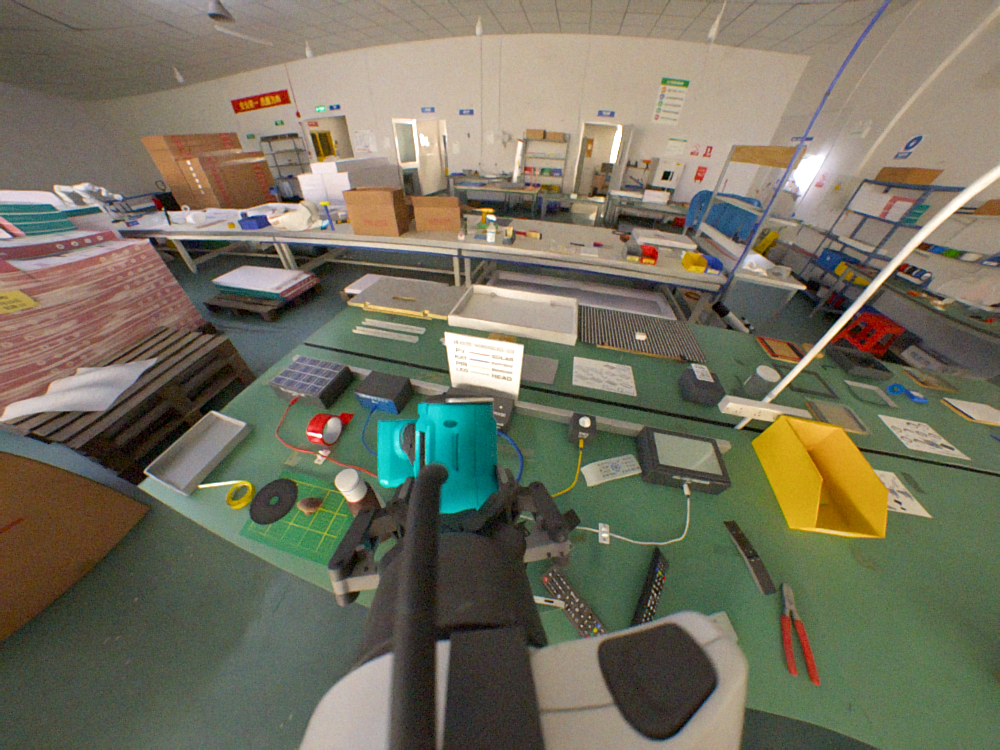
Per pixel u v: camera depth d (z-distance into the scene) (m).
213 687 0.766
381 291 1.417
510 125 6.040
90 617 0.864
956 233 2.129
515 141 6.249
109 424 1.154
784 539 0.581
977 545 0.549
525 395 0.933
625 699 0.052
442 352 1.096
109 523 1.025
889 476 0.695
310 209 2.686
